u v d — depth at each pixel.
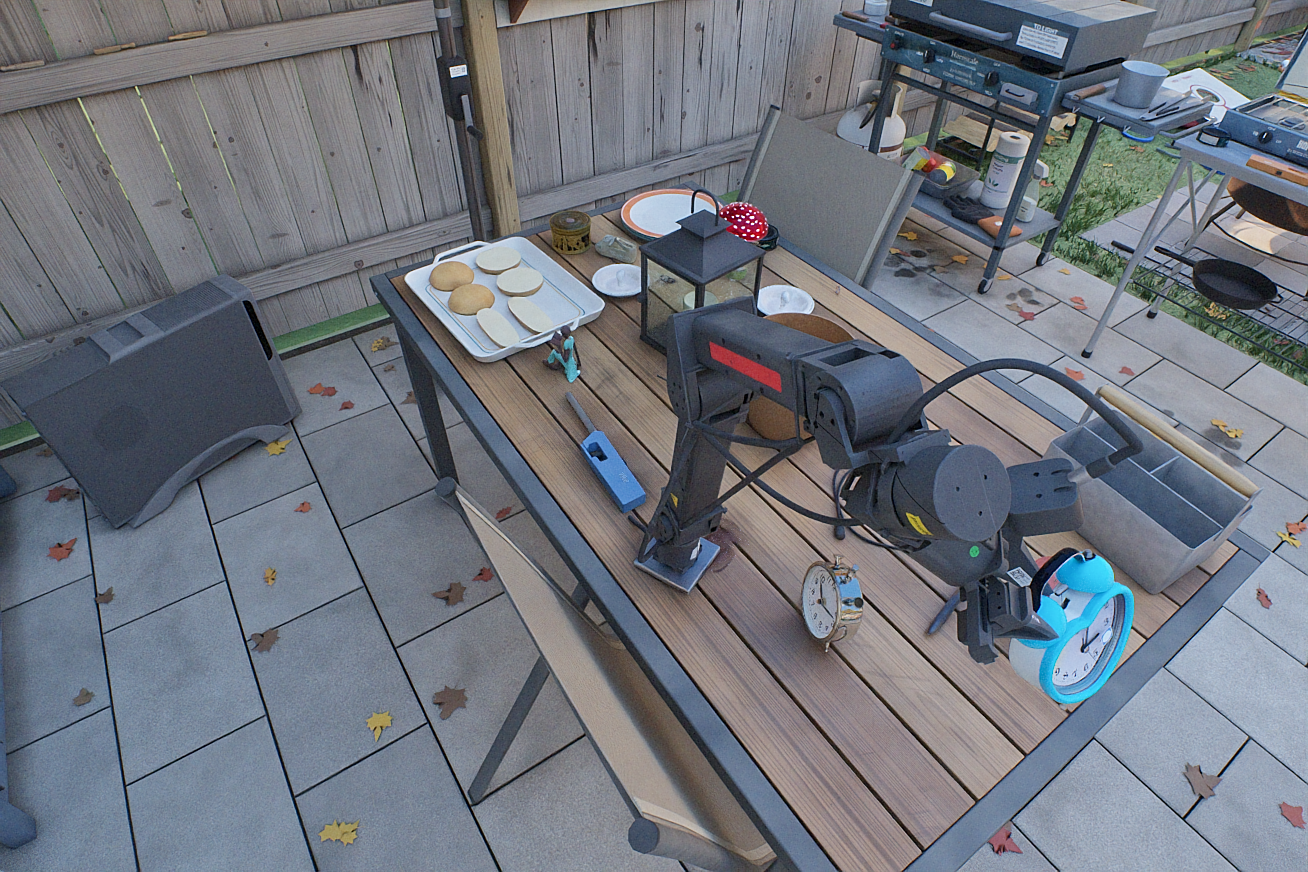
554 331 1.429
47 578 1.876
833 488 1.162
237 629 1.780
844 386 0.498
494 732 1.605
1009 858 1.423
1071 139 4.059
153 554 1.939
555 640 0.809
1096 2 2.429
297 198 2.356
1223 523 1.049
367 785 1.517
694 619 0.990
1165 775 1.540
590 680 0.833
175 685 1.669
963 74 2.558
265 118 2.164
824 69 3.333
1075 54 2.255
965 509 0.449
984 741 0.869
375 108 2.330
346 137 2.330
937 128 3.233
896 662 0.946
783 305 1.514
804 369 0.541
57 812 1.455
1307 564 1.951
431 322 1.484
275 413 2.242
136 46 1.873
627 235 1.752
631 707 1.013
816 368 0.526
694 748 1.193
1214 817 1.475
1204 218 2.515
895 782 0.835
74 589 1.853
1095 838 1.449
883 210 1.597
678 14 2.748
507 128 2.536
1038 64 2.338
